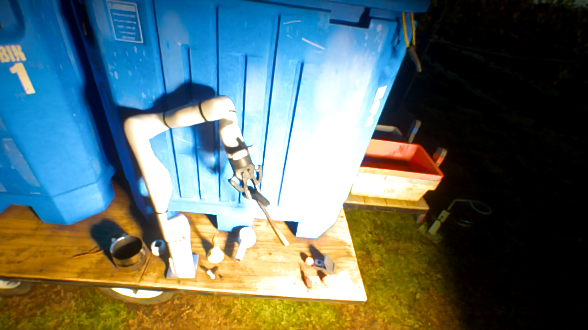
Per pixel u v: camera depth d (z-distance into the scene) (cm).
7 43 88.0
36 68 96.4
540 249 246.0
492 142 416.6
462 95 593.9
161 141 109.6
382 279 203.8
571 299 210.3
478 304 196.3
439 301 195.0
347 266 141.3
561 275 228.4
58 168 119.3
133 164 117.2
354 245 226.6
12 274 116.4
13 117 99.0
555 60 406.2
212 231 148.3
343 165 117.6
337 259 144.0
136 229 142.9
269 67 91.8
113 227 142.0
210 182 123.6
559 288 216.6
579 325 192.9
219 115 84.4
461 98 574.0
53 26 97.5
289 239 150.6
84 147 123.0
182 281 123.6
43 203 126.8
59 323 153.5
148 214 138.8
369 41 85.4
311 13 80.5
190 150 112.4
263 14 80.7
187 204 133.9
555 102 457.8
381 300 189.4
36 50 93.9
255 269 133.3
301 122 104.0
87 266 123.3
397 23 88.5
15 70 92.7
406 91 440.1
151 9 80.9
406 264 215.9
